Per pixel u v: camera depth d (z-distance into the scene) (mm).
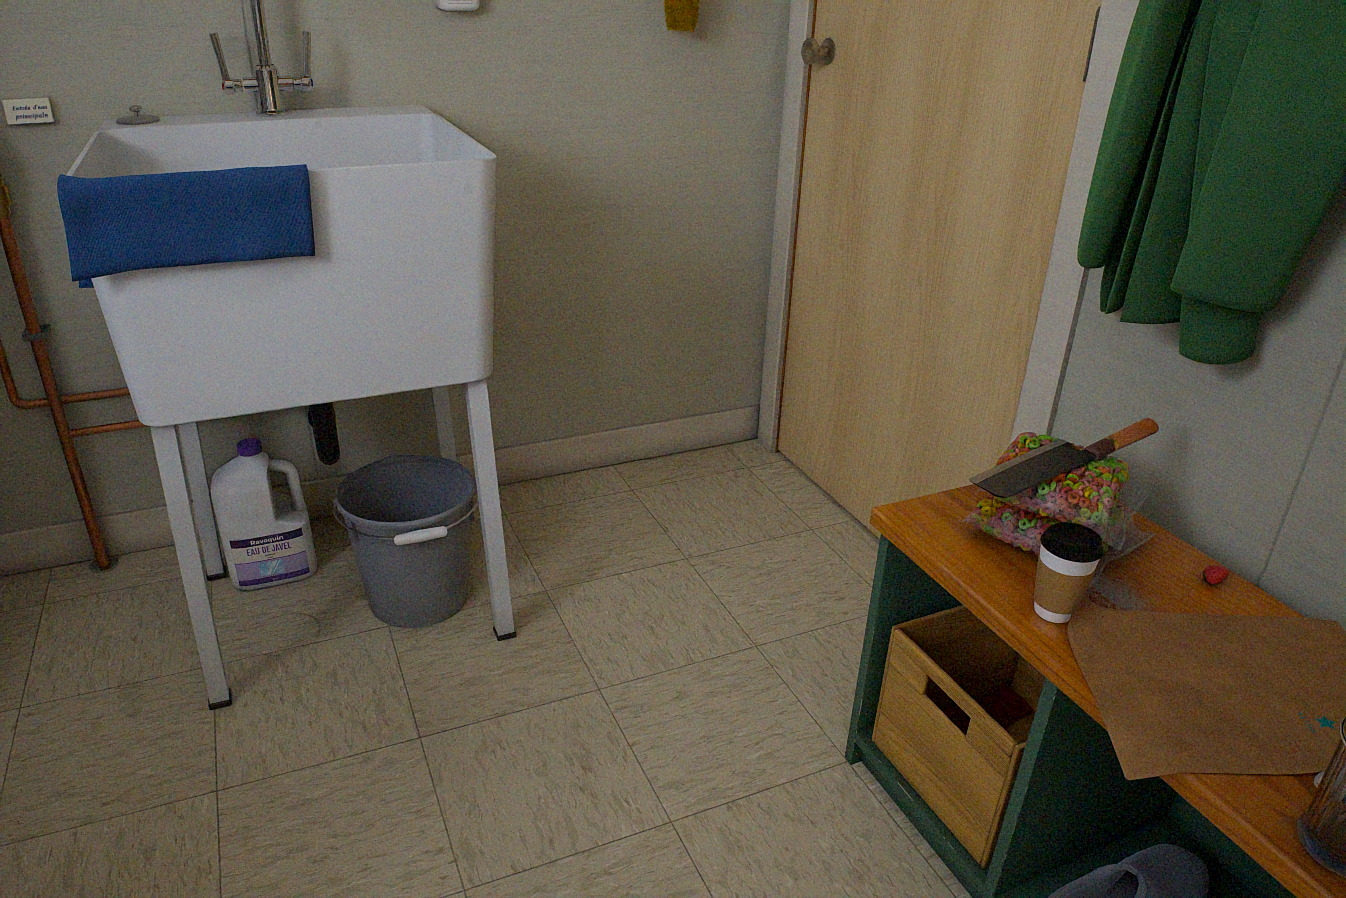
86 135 1568
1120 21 1238
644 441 2314
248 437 1918
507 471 2192
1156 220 1126
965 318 1656
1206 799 837
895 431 1907
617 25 1857
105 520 1856
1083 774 1130
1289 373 1124
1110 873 1138
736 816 1370
